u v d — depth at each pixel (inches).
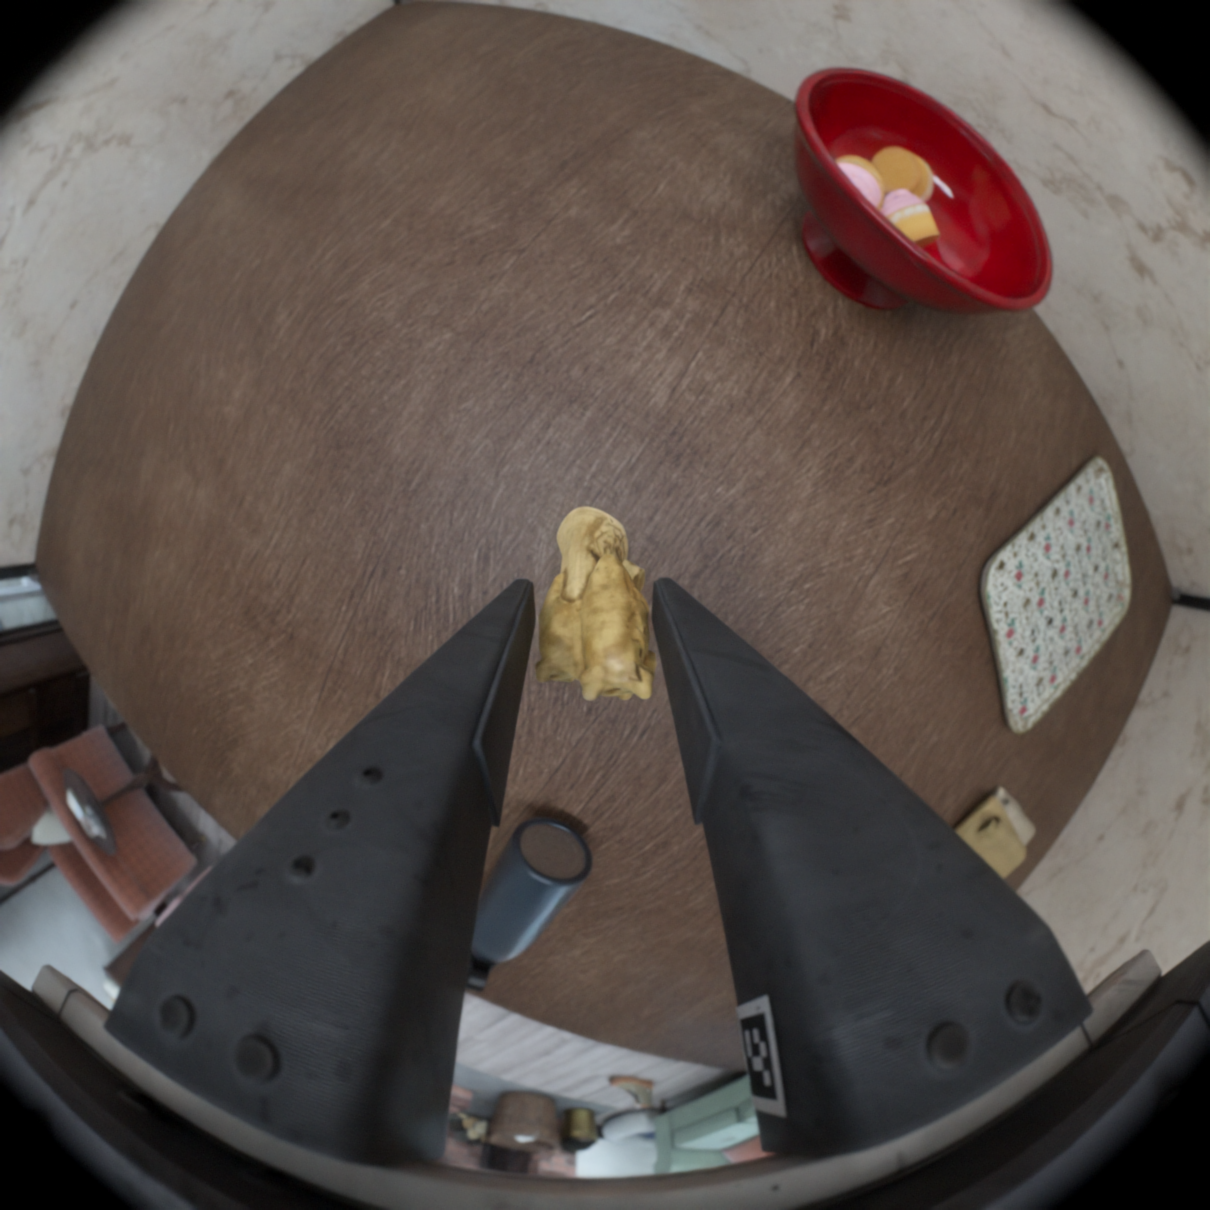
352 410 14.75
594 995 18.81
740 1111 51.94
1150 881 8.91
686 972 18.45
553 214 13.50
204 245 13.18
